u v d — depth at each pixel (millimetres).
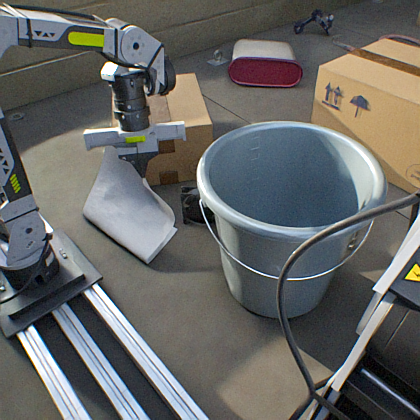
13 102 1316
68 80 1391
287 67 1337
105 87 1425
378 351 224
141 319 705
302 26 1759
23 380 628
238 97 1338
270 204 786
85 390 613
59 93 1396
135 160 725
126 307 725
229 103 1308
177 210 920
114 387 591
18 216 619
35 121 1253
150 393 607
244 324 692
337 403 287
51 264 705
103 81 1464
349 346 656
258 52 1413
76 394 605
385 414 226
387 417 225
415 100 833
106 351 661
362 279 758
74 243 849
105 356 655
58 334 687
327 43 1691
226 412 584
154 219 798
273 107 1279
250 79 1373
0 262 659
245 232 540
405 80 906
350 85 935
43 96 1367
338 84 961
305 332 677
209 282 762
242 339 671
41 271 686
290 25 1880
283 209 791
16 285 688
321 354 647
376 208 214
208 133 916
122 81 637
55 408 595
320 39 1729
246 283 639
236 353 652
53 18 527
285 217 802
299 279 581
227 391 606
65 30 525
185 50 1626
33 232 649
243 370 630
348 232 493
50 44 520
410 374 214
